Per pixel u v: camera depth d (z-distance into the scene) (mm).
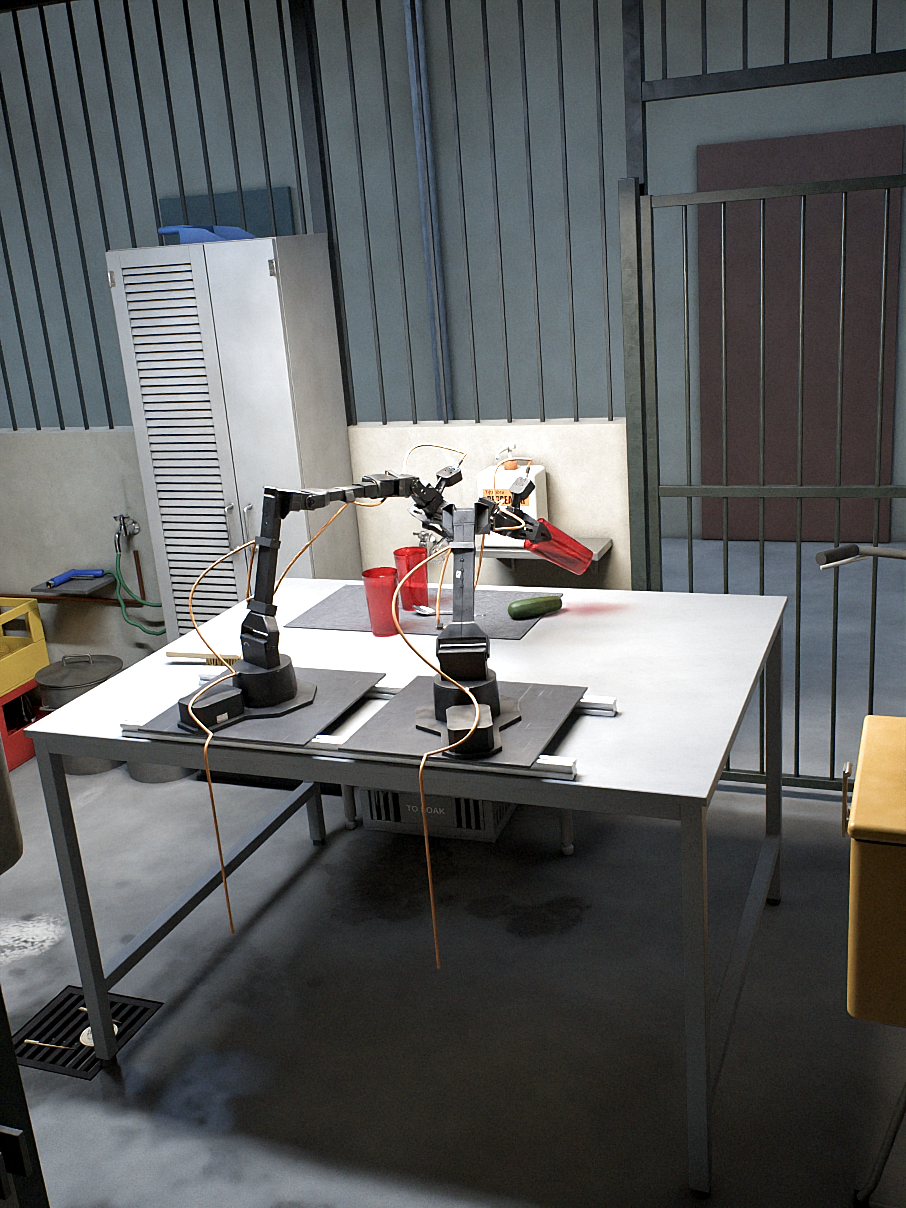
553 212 6625
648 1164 2413
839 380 3364
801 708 4504
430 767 2231
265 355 3620
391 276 7078
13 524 4644
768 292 6317
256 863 3698
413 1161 2470
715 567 6331
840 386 3367
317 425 3794
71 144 7562
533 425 3764
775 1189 2329
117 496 4426
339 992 3037
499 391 7061
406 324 3867
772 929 3152
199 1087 2738
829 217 6101
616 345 6730
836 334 6263
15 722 4724
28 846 3924
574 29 6292
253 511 3809
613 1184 2371
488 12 6419
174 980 3143
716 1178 2366
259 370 3643
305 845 3782
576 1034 2810
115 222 7624
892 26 5780
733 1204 2302
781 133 6096
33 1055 2915
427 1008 2947
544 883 3456
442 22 6520
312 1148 2528
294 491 2422
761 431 3483
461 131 6667
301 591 3405
